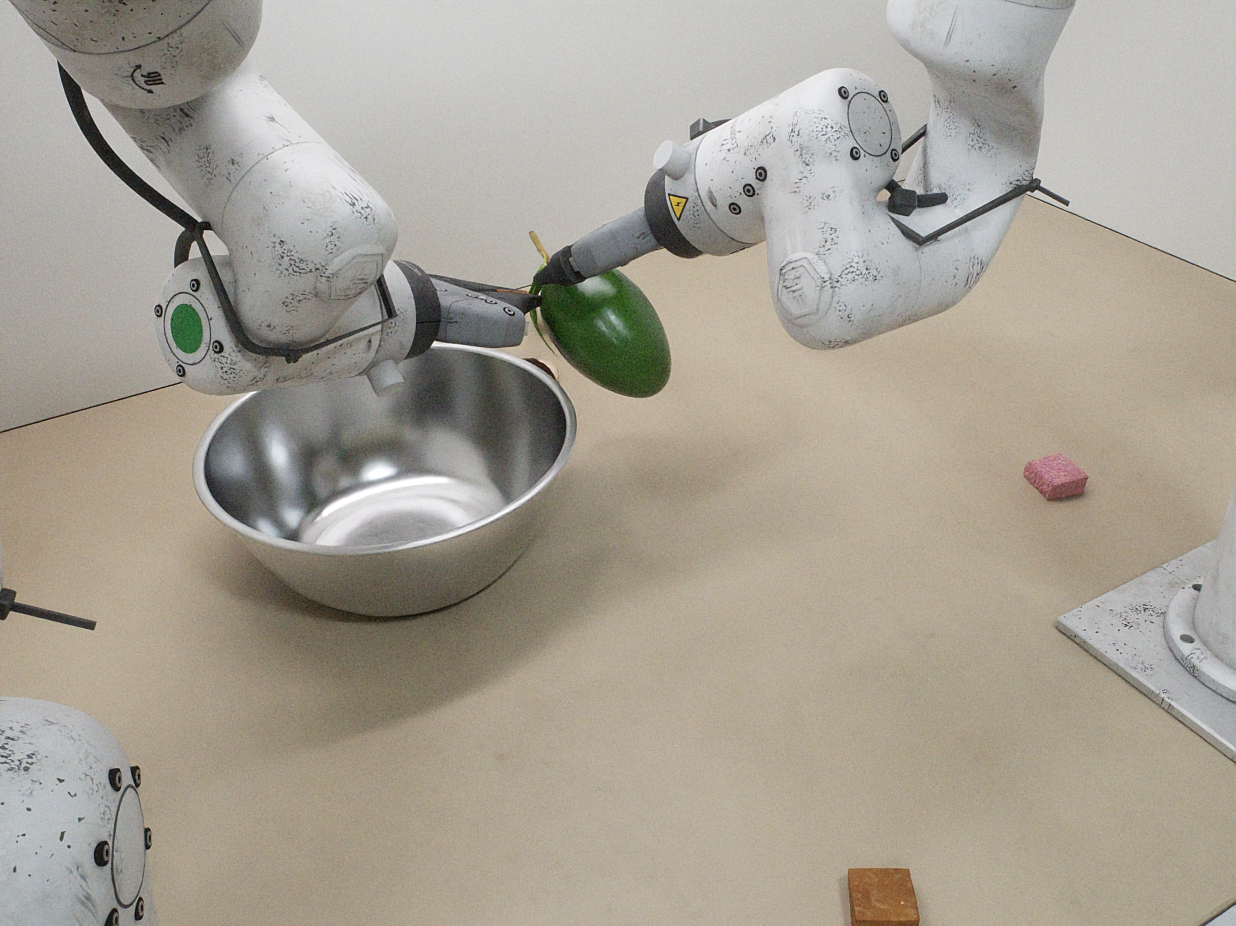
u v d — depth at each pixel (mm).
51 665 802
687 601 833
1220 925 621
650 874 651
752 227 712
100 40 434
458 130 1125
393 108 1083
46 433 1040
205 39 452
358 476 948
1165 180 1238
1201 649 753
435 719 750
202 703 768
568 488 949
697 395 1059
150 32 436
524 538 814
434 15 1061
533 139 1170
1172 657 761
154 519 932
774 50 1265
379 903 642
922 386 1059
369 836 678
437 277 812
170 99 467
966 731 728
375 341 690
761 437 1000
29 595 862
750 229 714
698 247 746
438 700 763
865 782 699
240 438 874
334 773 717
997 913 626
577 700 759
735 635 804
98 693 779
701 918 628
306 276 583
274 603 846
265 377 637
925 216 683
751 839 668
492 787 704
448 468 957
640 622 817
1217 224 1202
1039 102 609
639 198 1268
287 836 680
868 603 826
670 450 989
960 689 757
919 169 716
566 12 1124
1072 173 1338
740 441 996
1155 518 894
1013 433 993
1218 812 675
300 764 723
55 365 1040
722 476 956
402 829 681
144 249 1031
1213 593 740
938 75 648
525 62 1127
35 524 932
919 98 1403
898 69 1365
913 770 705
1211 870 644
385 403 951
